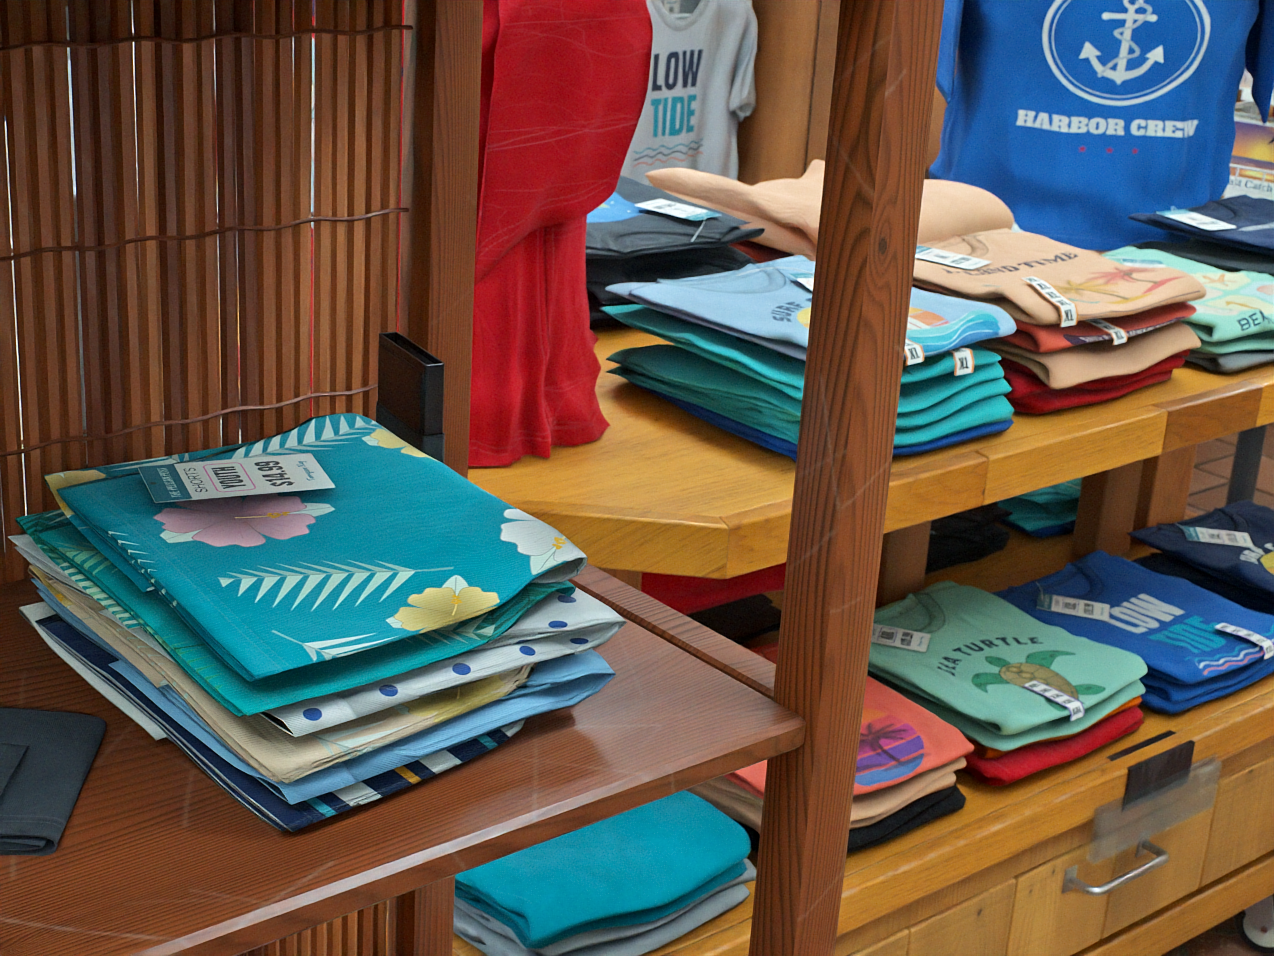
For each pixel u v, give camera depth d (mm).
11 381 917
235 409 1000
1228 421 1886
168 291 956
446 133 1010
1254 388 1899
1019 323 1745
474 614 793
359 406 1051
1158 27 2318
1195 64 2343
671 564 1488
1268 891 2347
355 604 791
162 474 885
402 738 765
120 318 946
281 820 742
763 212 2094
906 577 2235
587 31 1469
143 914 690
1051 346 1735
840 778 885
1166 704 2079
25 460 939
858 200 784
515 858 1606
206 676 752
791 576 857
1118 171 2377
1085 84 2342
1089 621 2193
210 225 960
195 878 714
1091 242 2399
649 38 1511
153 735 800
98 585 823
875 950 1825
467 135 1019
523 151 1470
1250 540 2422
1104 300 1793
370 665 773
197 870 719
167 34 914
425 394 967
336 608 787
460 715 797
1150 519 2531
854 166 782
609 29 1476
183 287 963
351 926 1168
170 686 802
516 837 767
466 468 1091
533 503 1493
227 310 982
